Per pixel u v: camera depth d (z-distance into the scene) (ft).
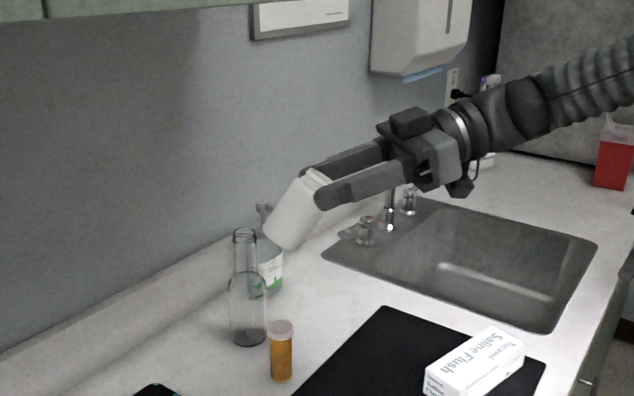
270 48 3.382
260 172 3.598
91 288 2.744
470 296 4.452
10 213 2.318
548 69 2.004
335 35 3.902
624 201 4.883
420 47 4.081
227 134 3.261
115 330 2.820
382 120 4.778
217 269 3.350
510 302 4.384
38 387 2.533
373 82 4.494
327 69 3.925
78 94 2.435
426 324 3.174
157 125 2.828
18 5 1.140
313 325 3.168
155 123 2.815
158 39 2.704
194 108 3.003
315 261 3.831
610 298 3.544
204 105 3.057
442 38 4.341
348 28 4.012
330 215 4.282
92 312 2.689
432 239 4.659
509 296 4.461
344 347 2.975
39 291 2.517
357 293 3.477
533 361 2.899
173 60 2.809
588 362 4.599
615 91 1.809
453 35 4.499
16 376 2.428
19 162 2.296
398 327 3.144
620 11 5.023
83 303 2.728
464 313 3.301
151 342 3.005
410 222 4.406
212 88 3.074
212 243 3.390
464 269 4.753
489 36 6.386
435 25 4.183
